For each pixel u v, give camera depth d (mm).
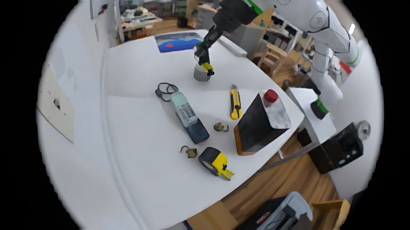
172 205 270
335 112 1152
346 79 869
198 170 344
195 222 720
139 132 370
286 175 1284
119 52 603
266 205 966
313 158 1431
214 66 644
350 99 884
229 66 673
